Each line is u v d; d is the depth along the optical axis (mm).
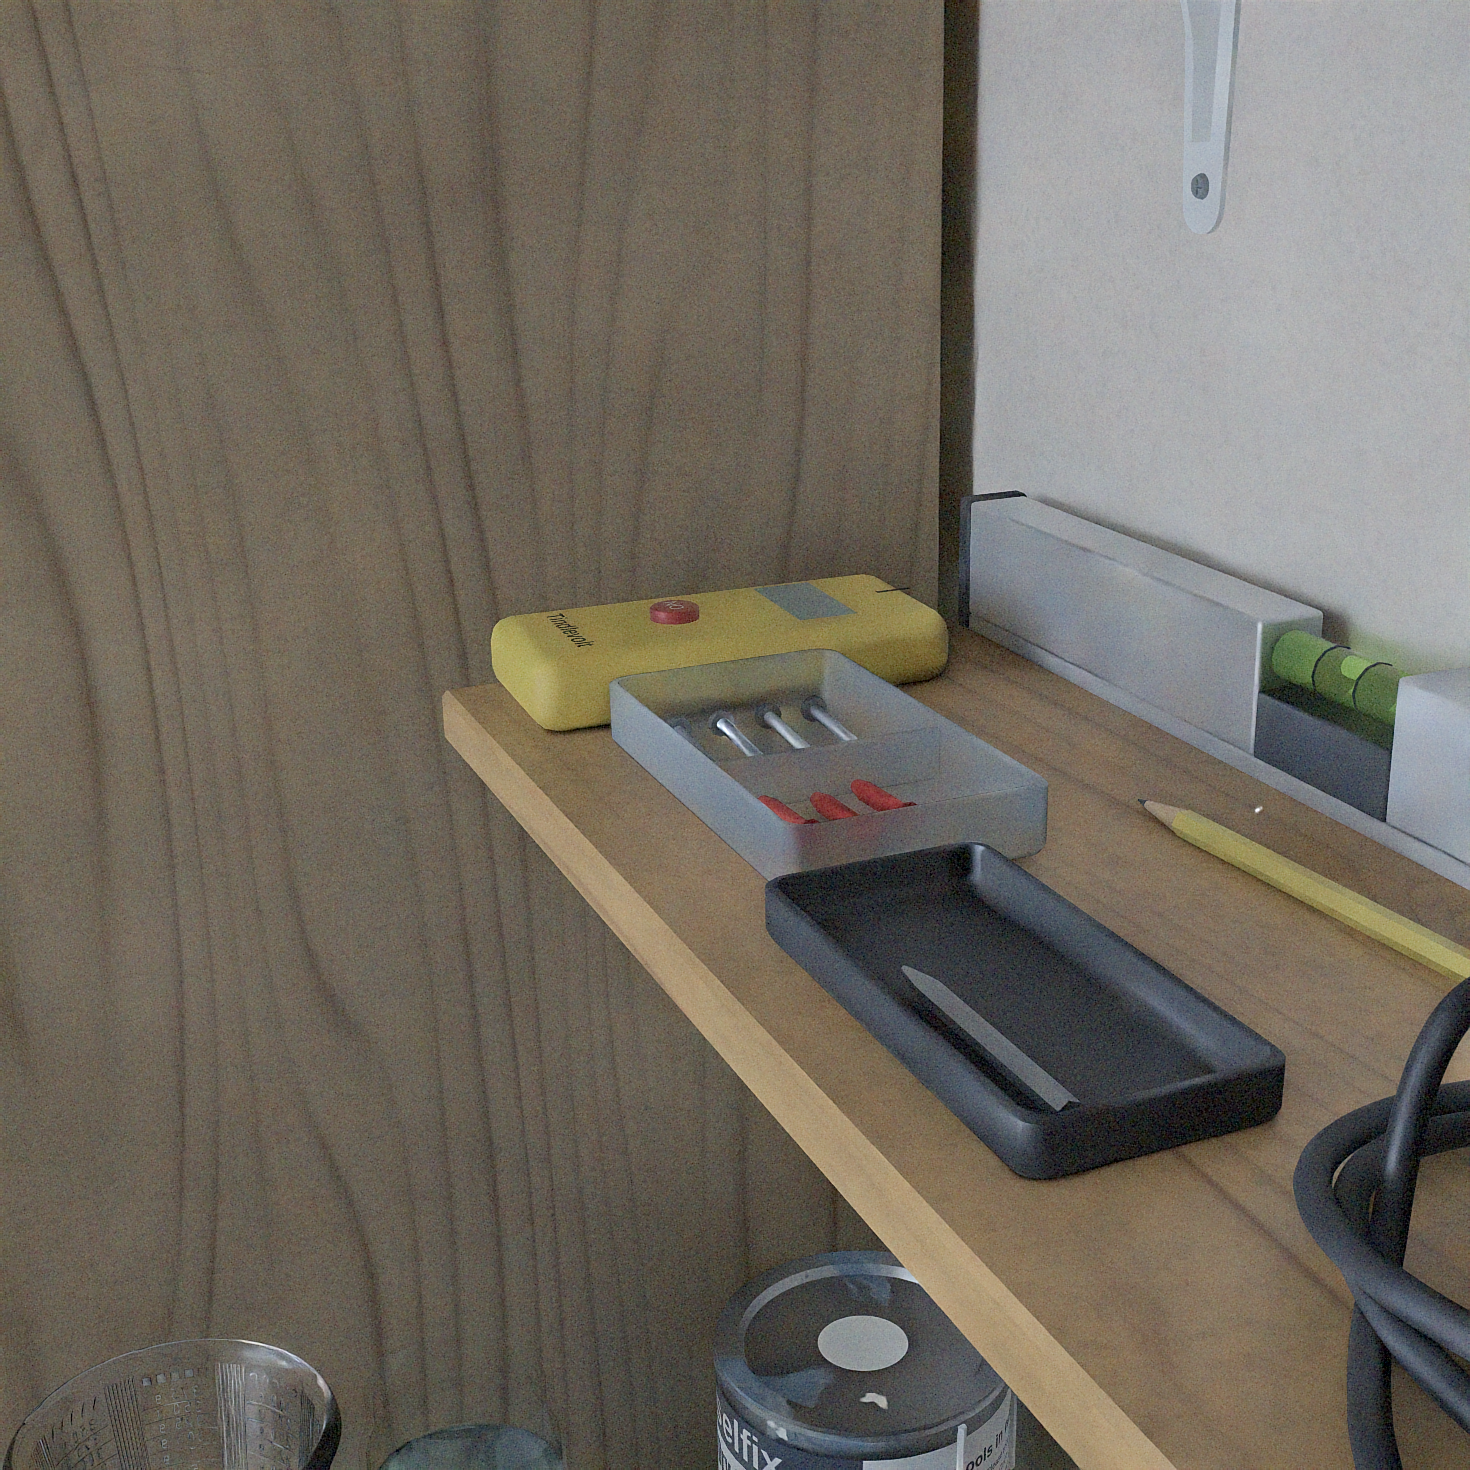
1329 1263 347
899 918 478
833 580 689
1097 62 646
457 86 642
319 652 680
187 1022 702
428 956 730
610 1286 804
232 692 673
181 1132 713
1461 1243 352
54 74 596
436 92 640
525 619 651
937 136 712
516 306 671
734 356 707
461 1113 755
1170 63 610
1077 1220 362
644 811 555
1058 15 663
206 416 643
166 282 626
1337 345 559
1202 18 582
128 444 636
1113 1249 353
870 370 729
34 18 589
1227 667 573
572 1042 764
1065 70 664
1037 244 696
